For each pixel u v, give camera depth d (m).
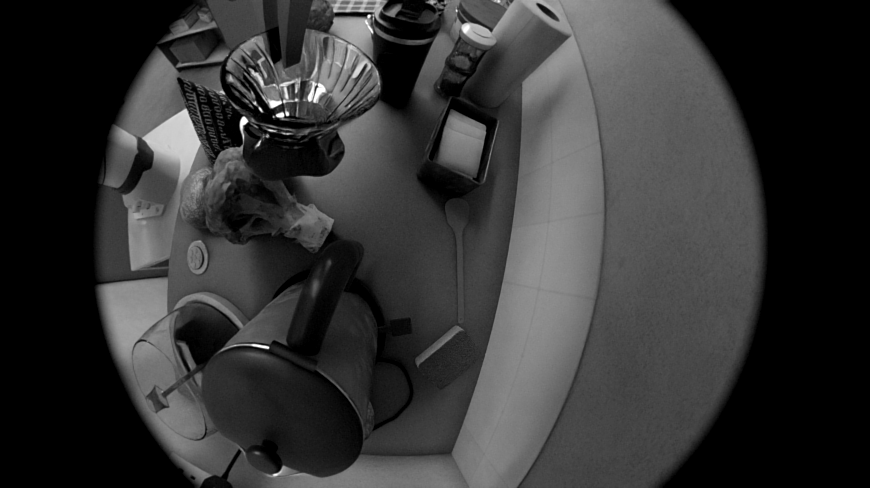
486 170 0.295
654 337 0.115
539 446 0.173
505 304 0.348
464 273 0.354
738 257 0.051
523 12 0.171
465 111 0.315
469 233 0.359
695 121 0.083
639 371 0.116
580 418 0.151
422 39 0.193
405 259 0.329
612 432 0.109
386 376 0.310
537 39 0.197
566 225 0.257
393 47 0.203
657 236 0.134
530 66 0.255
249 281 0.260
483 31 0.216
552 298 0.253
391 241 0.324
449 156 0.296
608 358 0.154
